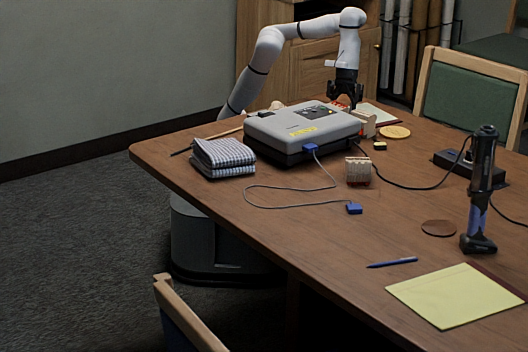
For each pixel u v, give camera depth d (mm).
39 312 3681
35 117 4655
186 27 5016
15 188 4618
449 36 5661
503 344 2252
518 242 2688
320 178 3031
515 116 3677
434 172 3086
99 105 4853
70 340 3522
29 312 3680
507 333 2292
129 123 5001
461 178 3050
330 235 2704
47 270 3955
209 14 5077
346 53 3372
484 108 3777
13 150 4643
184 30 5015
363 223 2771
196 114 5245
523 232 2740
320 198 2907
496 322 2333
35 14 4474
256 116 3197
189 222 3771
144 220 4354
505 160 3179
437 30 5560
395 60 6072
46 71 4608
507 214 2836
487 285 2474
